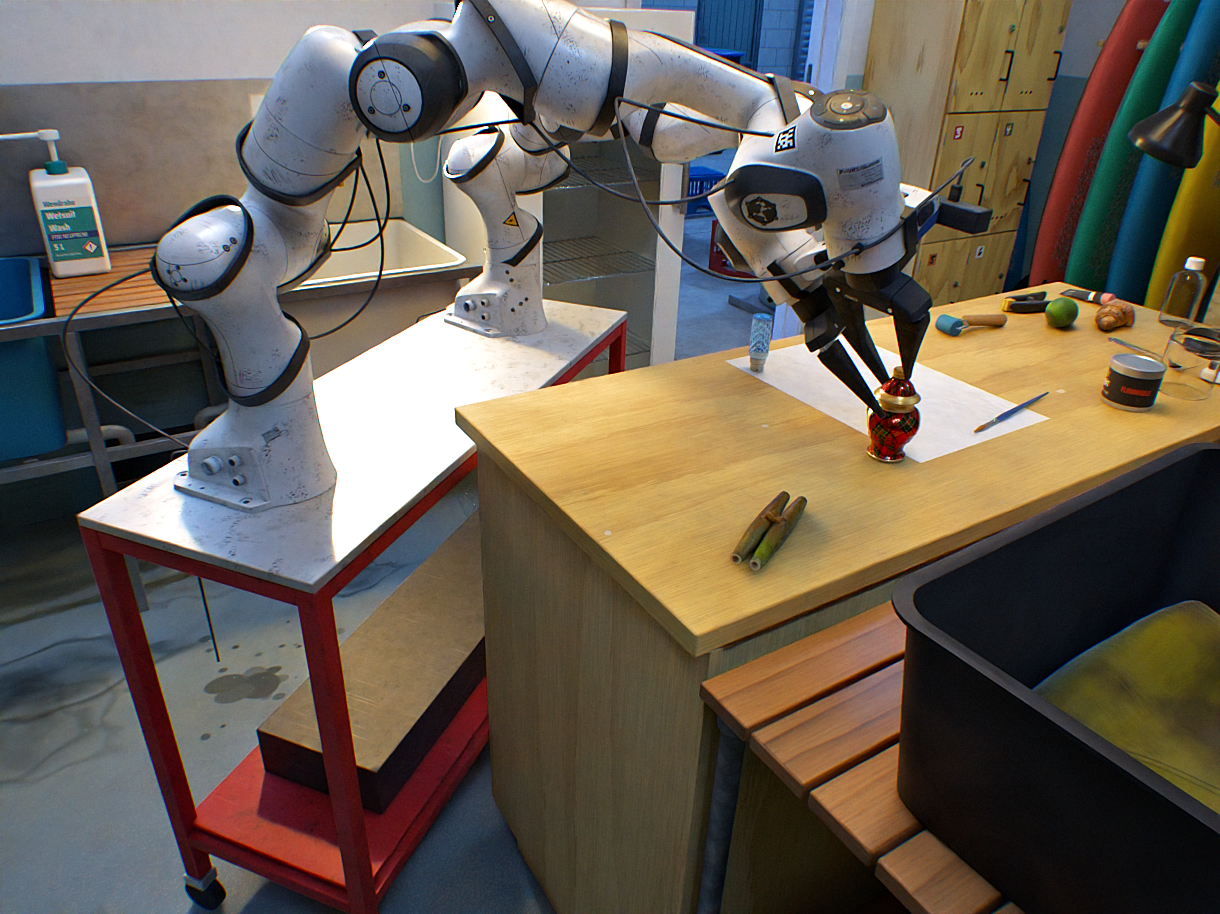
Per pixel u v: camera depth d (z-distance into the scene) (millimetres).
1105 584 866
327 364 2269
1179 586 953
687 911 1067
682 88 946
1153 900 537
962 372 1472
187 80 2320
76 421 2539
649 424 1252
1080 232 3623
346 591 2347
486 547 1361
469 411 1272
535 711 1339
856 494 1092
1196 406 1376
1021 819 611
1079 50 4005
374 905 1339
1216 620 853
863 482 1120
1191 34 3076
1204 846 494
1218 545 921
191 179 2425
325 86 907
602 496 1068
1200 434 1292
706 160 8900
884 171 843
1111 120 3587
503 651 1404
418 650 1670
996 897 656
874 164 833
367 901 1314
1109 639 857
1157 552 917
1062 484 1132
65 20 2136
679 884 1042
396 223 2732
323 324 2215
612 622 1037
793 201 875
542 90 870
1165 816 510
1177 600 958
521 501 1196
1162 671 819
